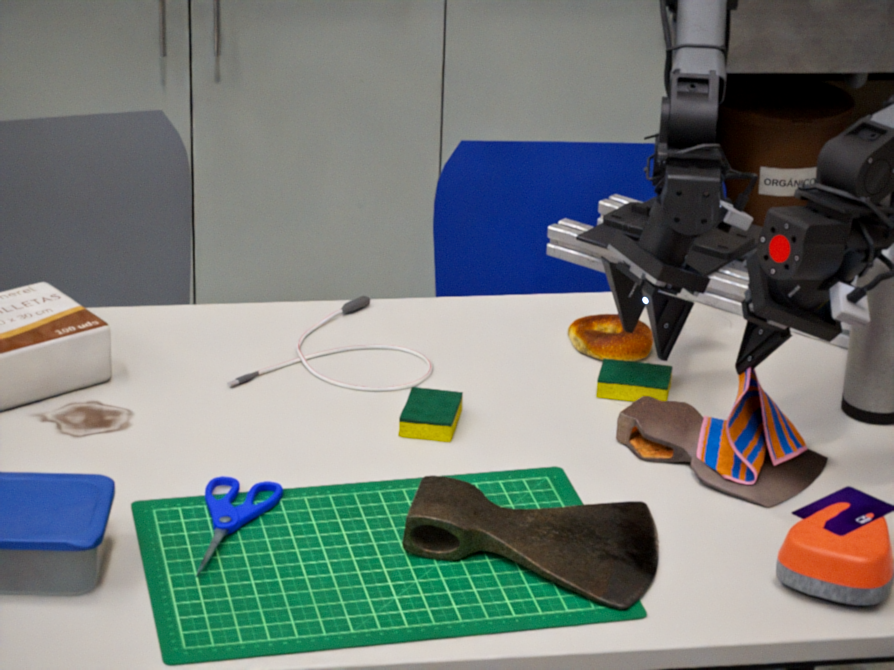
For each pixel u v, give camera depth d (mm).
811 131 4208
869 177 2126
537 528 2129
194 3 3812
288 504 2194
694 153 2323
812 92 4343
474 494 2145
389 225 4029
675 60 2368
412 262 4065
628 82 3966
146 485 2226
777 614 2041
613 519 2169
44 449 2289
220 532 2119
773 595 2071
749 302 2210
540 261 3074
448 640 1981
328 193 3989
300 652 1953
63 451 2287
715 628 2015
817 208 2150
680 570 2108
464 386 2460
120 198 3110
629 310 2455
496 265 3070
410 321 2616
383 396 2430
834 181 2141
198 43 3843
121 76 3852
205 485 2230
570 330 2579
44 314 2425
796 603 2060
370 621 2000
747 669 2068
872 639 2014
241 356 2512
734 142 4266
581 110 3978
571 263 3077
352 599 2034
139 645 1957
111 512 2173
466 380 2474
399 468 2277
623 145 3040
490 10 3879
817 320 2212
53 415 2361
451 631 1990
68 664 1925
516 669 1968
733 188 4312
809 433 2382
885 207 2154
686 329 2622
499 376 2486
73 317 2421
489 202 3045
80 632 1973
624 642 1988
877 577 2033
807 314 2209
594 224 3064
